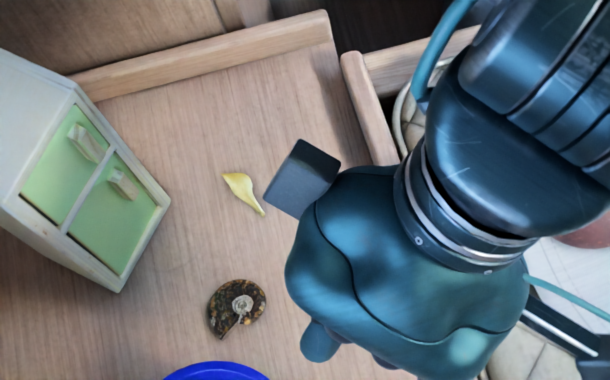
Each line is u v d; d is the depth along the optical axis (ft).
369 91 2.356
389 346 1.354
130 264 2.376
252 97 2.510
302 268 1.373
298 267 1.378
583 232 2.166
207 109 2.514
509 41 1.012
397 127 2.445
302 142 1.393
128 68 2.448
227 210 2.423
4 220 1.976
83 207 2.041
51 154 1.836
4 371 2.362
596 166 1.079
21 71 1.819
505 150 1.172
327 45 2.531
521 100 1.054
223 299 2.320
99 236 2.169
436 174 1.215
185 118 2.513
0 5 2.164
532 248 2.247
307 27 2.435
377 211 1.340
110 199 2.148
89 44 2.390
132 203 2.265
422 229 1.274
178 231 2.421
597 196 1.168
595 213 1.181
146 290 2.383
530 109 1.056
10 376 2.356
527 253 2.245
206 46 2.440
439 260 1.287
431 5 5.152
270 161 2.450
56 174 1.884
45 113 1.787
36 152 1.773
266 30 2.435
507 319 1.390
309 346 1.765
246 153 2.464
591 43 0.993
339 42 5.147
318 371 2.274
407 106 2.446
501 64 1.030
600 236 2.167
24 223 1.842
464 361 1.378
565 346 1.434
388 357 1.377
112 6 2.263
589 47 0.994
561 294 1.387
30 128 1.782
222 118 2.501
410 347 1.348
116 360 2.338
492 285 1.347
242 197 2.420
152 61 2.446
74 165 1.932
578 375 2.171
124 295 2.386
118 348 2.347
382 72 2.669
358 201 1.357
